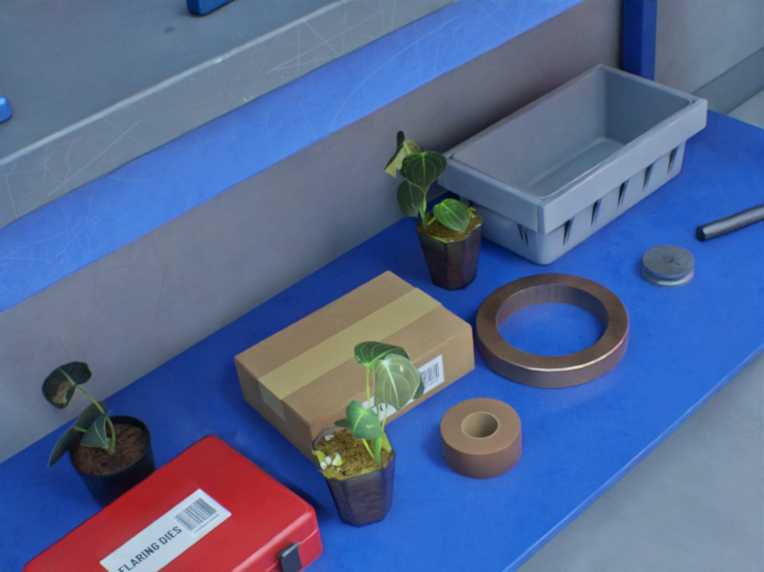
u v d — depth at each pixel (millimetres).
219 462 1187
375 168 1587
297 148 693
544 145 1664
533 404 1303
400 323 1339
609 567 1370
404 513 1193
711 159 1676
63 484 1284
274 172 1460
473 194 1511
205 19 642
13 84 604
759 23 2161
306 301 1510
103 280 1343
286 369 1295
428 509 1194
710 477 1466
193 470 1182
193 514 1131
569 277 1437
